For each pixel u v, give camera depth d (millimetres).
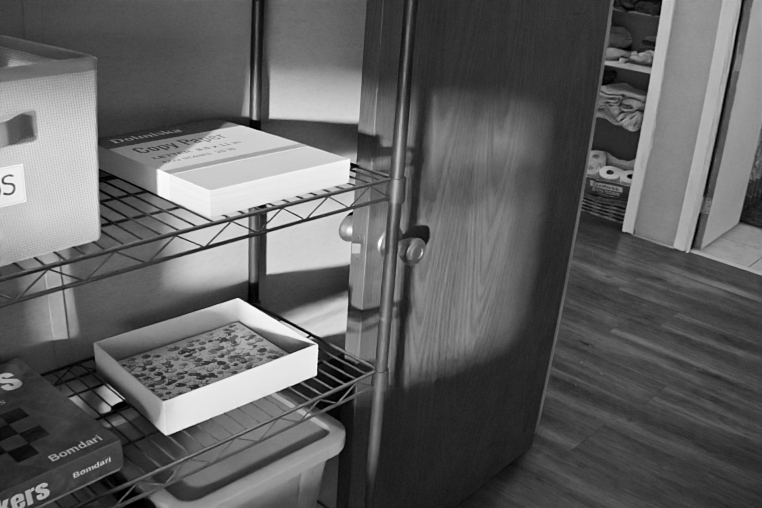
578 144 1888
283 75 1284
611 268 3660
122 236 1165
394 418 1647
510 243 1782
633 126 3980
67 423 925
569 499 2100
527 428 2238
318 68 1333
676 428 2441
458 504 2066
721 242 4086
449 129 1457
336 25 1328
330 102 1380
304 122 1352
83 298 1150
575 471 2220
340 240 1522
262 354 1181
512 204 1731
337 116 1404
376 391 1196
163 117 1147
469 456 1999
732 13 3412
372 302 1450
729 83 3946
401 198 1071
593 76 1838
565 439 2368
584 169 1959
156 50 1099
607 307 3262
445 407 1805
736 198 4169
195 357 1159
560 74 1711
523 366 2065
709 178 4163
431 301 1604
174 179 911
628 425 2451
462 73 1431
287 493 1188
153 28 1083
